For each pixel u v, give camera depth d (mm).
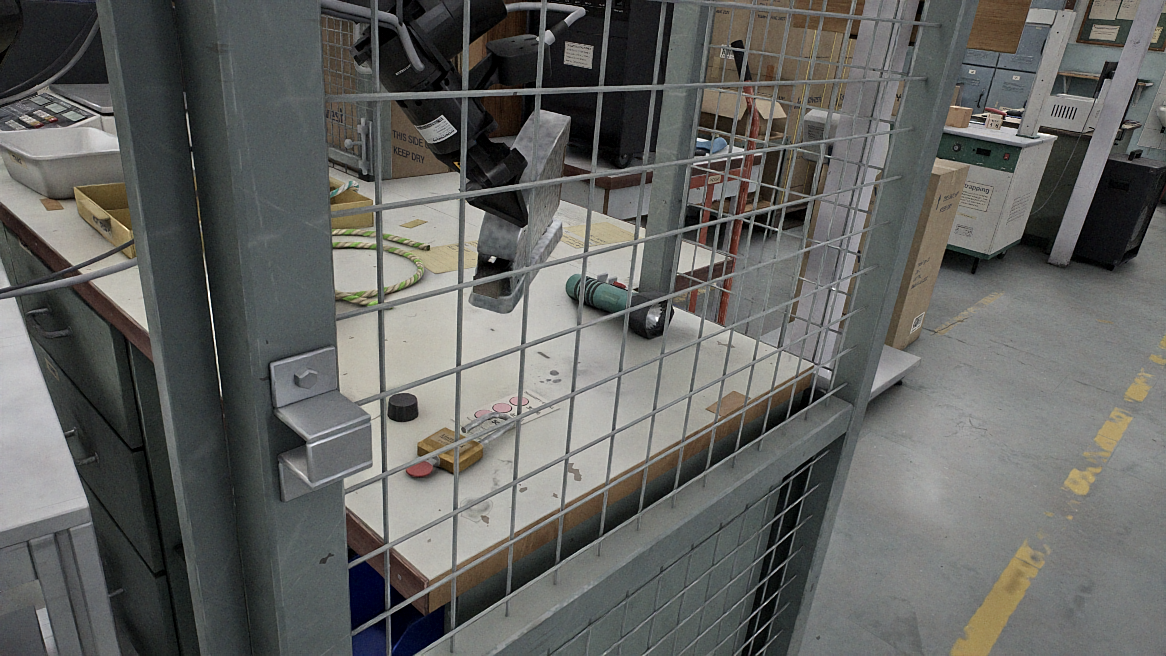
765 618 1128
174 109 300
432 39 592
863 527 2141
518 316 987
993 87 7296
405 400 736
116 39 278
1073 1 6940
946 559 2047
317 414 332
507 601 558
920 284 3181
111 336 1014
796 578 1049
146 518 1138
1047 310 3962
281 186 302
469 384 812
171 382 337
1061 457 2598
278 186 301
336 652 416
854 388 919
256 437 339
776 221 4774
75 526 573
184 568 1154
